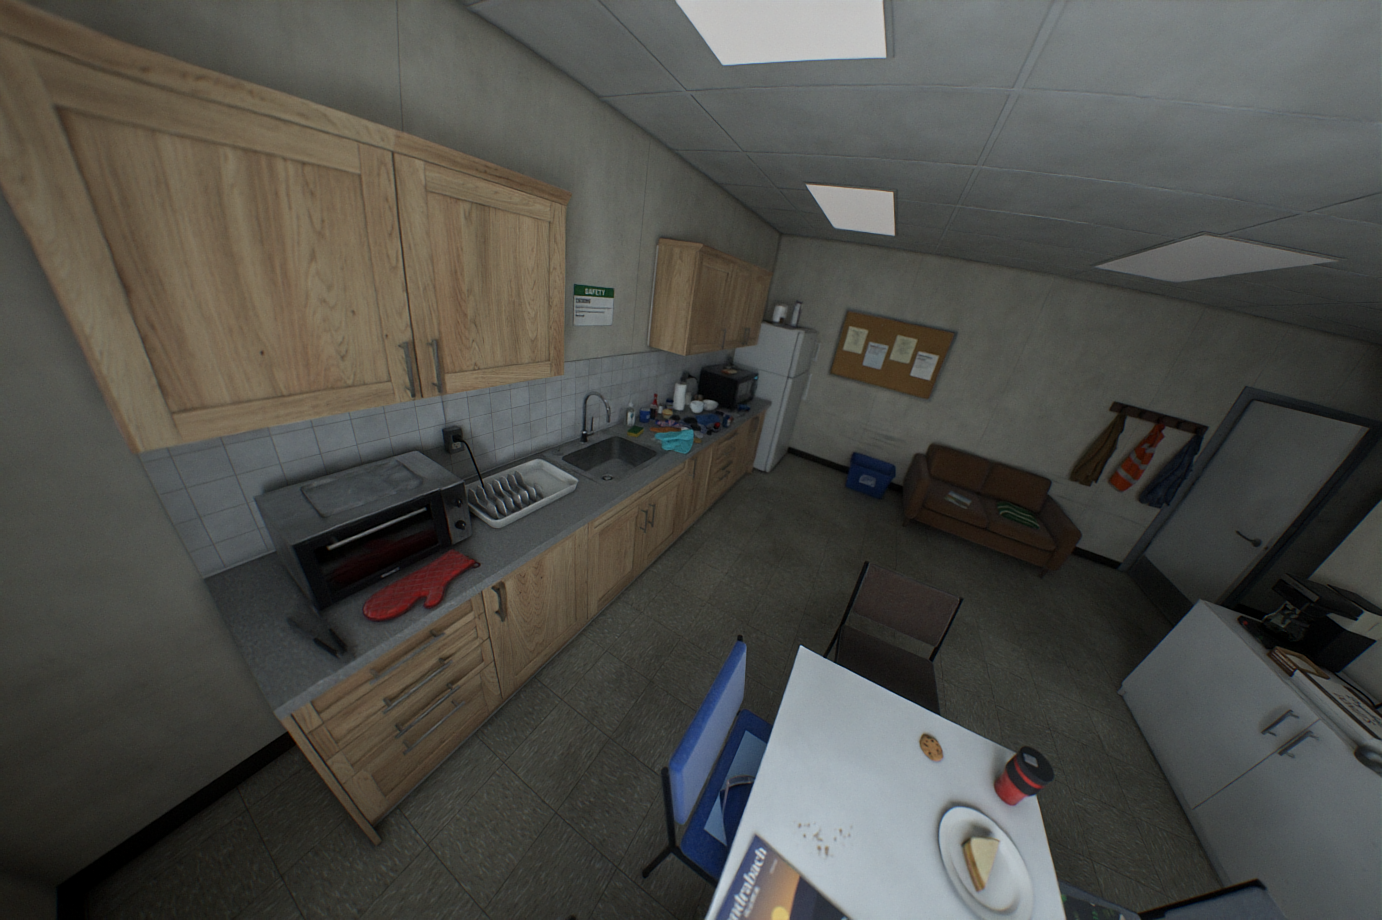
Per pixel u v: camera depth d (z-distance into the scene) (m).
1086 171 1.300
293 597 0.906
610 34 1.081
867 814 0.853
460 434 1.445
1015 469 3.478
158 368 0.575
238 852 0.911
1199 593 2.646
